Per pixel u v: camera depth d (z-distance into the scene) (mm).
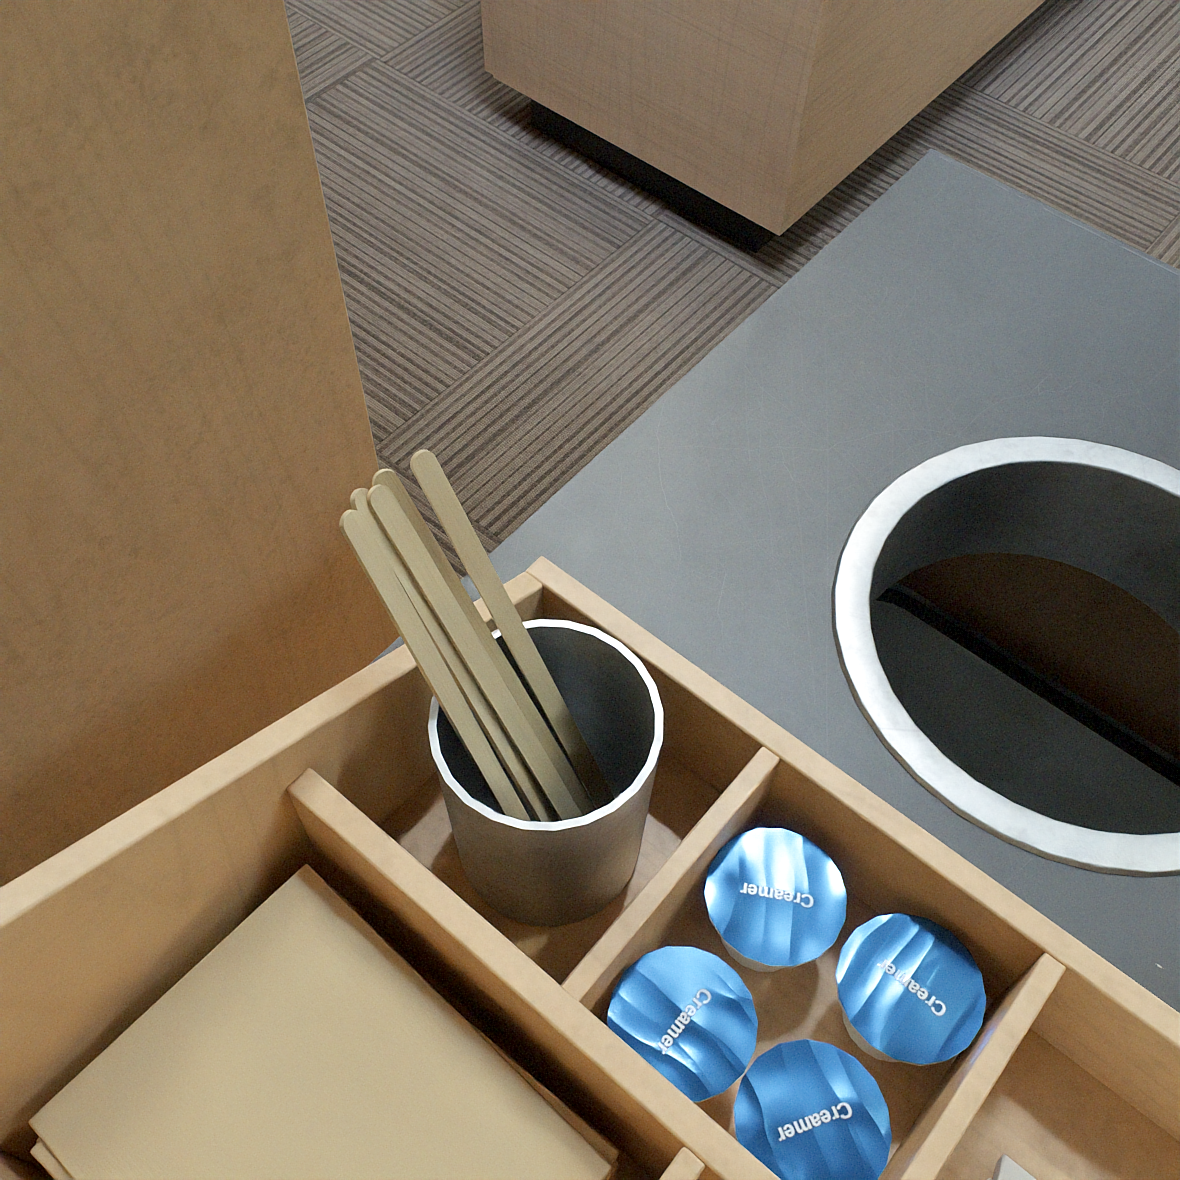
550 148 1954
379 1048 289
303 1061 287
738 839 335
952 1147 278
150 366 441
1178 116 2022
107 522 469
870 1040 307
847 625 415
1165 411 472
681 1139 259
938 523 473
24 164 358
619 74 1736
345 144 1950
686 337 1736
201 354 458
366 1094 283
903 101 1814
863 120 1737
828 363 482
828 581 427
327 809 297
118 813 589
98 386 427
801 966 344
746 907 325
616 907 352
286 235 458
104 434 442
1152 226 1877
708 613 419
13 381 398
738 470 453
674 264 1816
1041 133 1994
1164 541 464
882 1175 311
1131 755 652
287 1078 285
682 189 1845
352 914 306
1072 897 367
